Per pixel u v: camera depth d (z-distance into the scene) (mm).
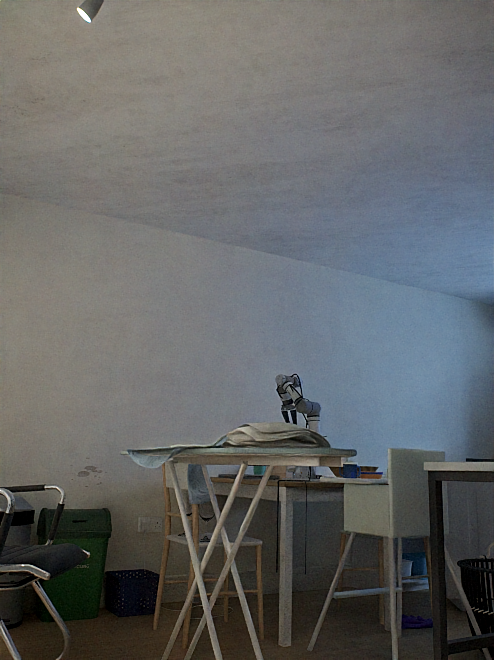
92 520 3228
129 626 2996
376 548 4061
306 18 2115
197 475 2423
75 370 3577
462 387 5197
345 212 3706
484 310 5540
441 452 2706
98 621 3070
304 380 4385
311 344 4478
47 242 3640
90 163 3190
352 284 4793
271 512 4045
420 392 4937
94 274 3749
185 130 2853
